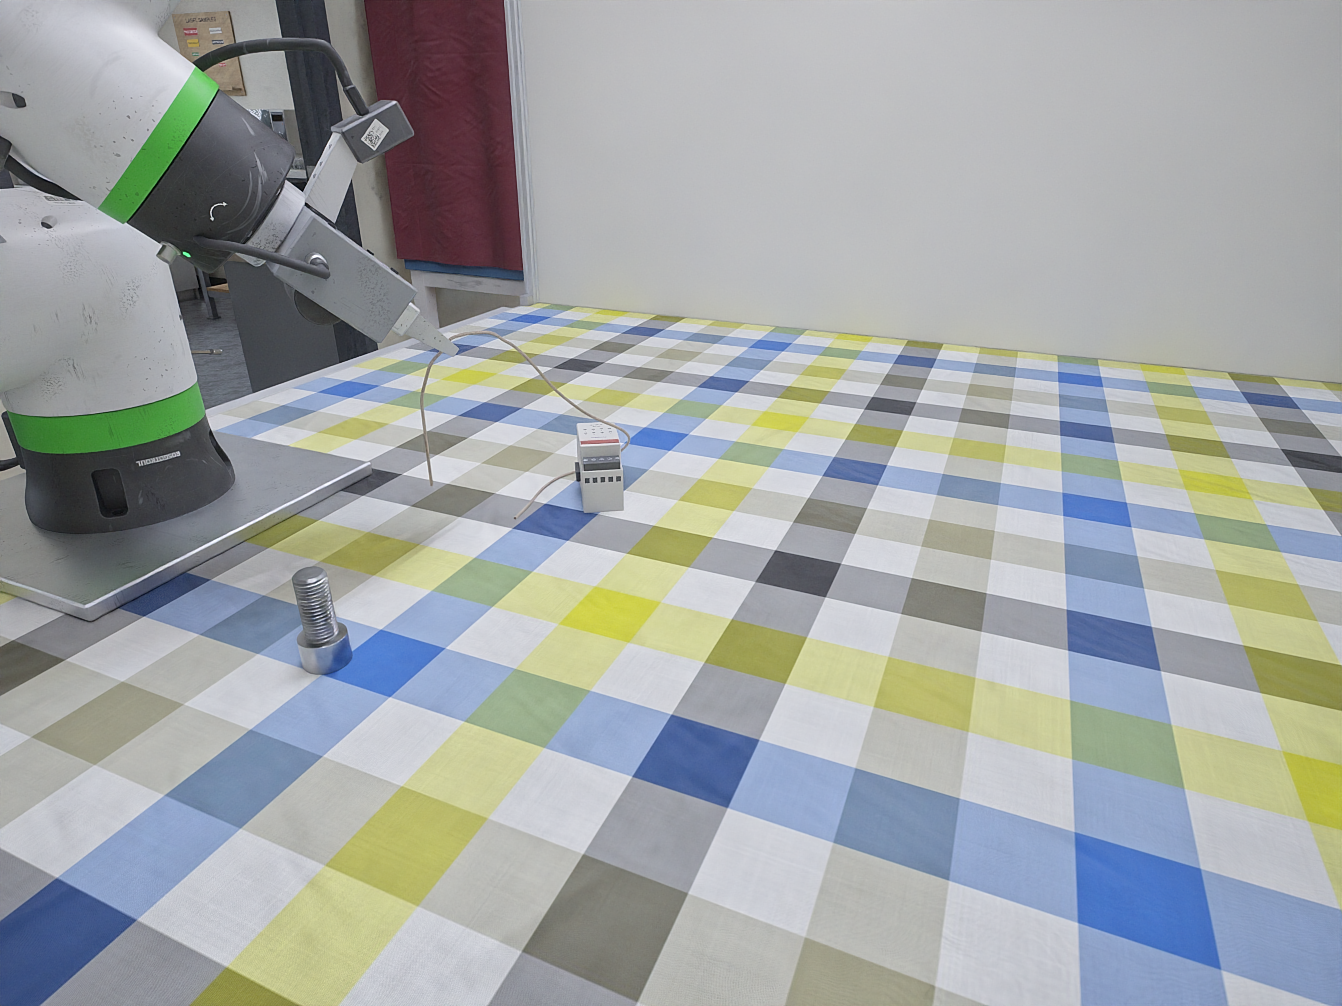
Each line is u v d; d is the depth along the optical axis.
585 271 1.438
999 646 0.532
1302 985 0.325
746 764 0.434
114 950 0.336
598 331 1.302
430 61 2.122
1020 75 1.069
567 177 1.381
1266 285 1.055
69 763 0.432
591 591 0.591
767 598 0.584
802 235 1.264
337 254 0.507
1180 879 0.370
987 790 0.418
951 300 1.215
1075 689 0.492
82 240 0.578
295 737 0.451
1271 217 1.024
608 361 1.144
